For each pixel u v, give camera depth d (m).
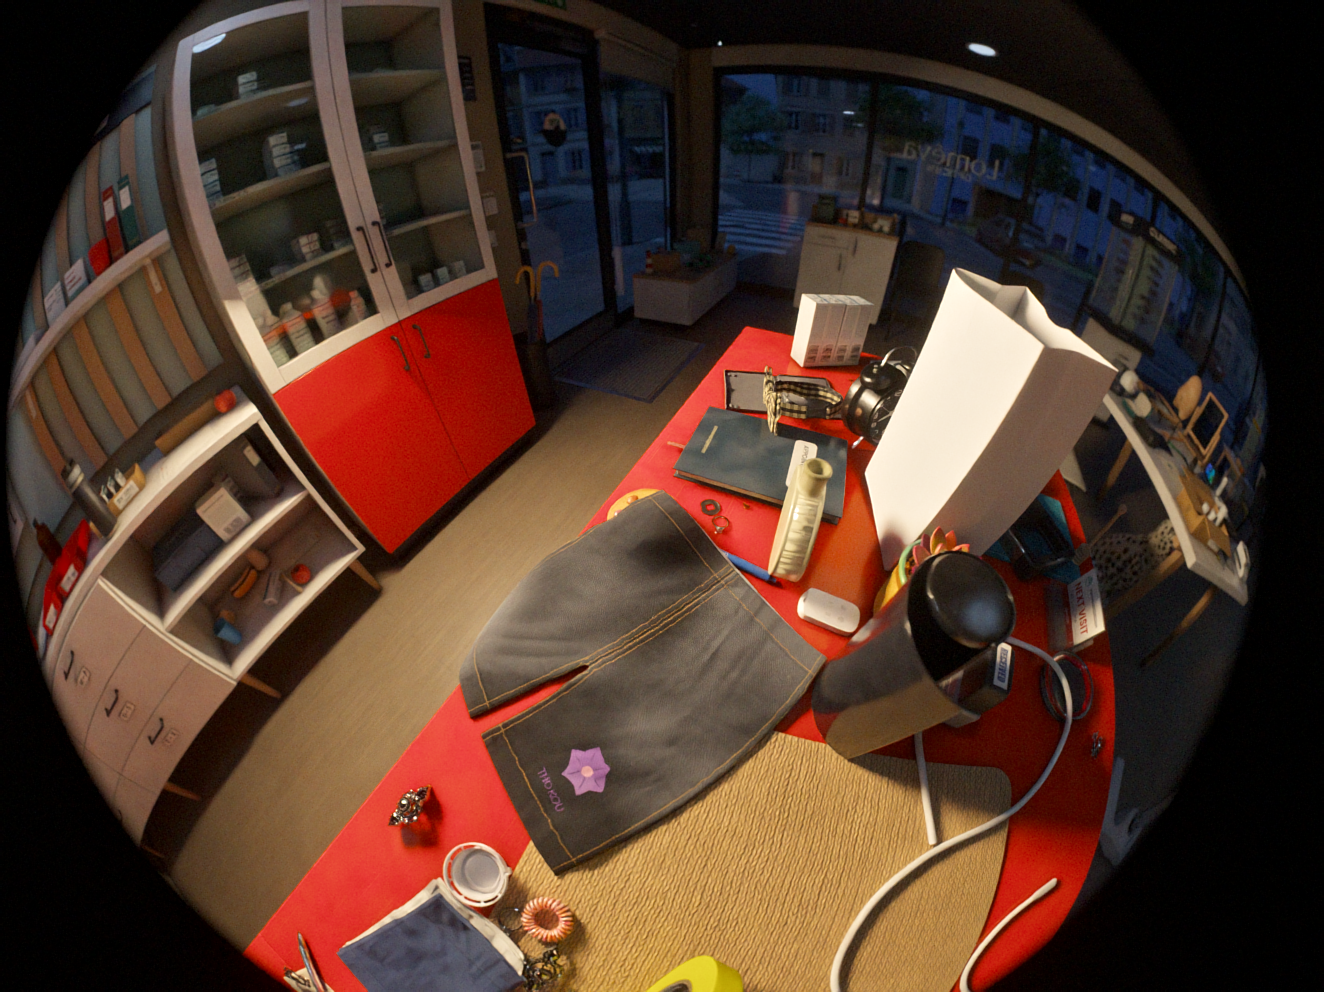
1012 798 0.159
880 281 2.663
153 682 0.442
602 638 0.325
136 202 0.336
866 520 0.408
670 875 0.178
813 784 0.217
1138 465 1.504
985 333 0.205
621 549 0.382
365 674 1.059
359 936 0.103
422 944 0.115
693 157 3.142
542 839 0.196
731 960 0.122
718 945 0.133
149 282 0.500
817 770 0.225
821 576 0.360
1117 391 0.885
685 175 3.214
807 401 0.599
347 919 0.114
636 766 0.240
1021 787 0.163
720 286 3.311
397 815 0.194
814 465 0.312
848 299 0.621
